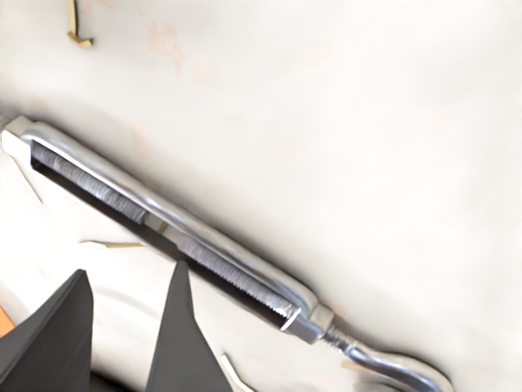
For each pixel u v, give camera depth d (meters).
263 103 0.144
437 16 0.109
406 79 0.121
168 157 0.176
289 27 0.126
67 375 0.143
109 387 0.321
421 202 0.141
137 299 0.250
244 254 0.181
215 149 0.163
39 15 0.161
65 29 0.160
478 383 0.176
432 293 0.160
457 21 0.108
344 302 0.181
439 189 0.135
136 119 0.171
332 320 0.191
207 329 0.238
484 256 0.142
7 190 0.241
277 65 0.134
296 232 0.170
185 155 0.171
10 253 0.284
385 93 0.125
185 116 0.160
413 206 0.143
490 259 0.142
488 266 0.144
